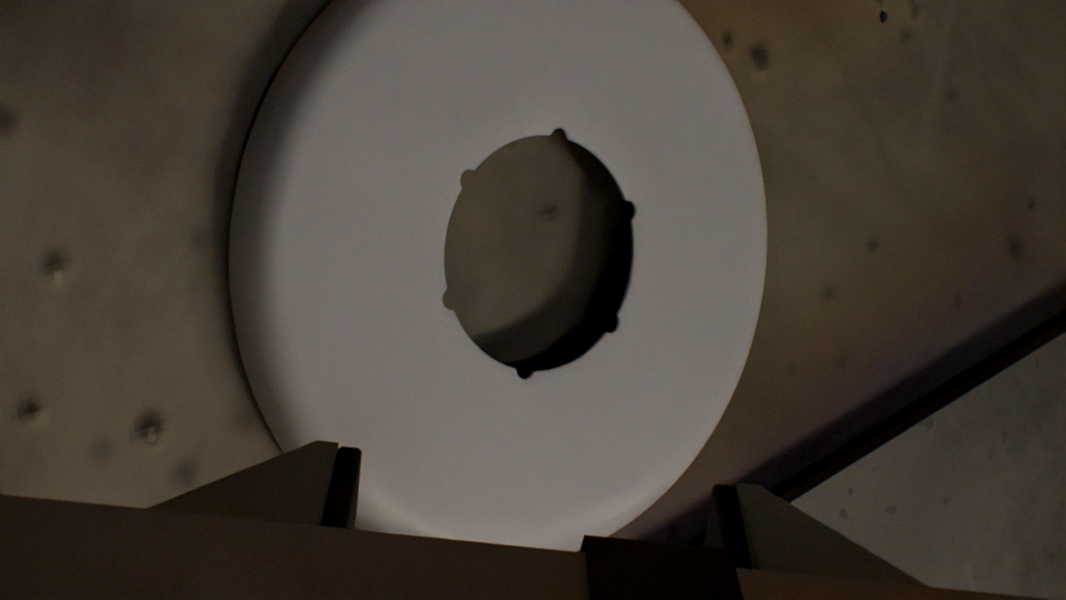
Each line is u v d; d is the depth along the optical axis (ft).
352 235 0.712
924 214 0.918
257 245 0.696
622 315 0.788
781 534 0.532
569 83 0.763
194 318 0.705
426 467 0.739
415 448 0.735
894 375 0.912
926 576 0.909
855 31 0.883
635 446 0.797
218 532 0.371
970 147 0.932
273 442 0.727
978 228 0.940
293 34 0.719
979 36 0.930
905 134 0.906
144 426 0.697
